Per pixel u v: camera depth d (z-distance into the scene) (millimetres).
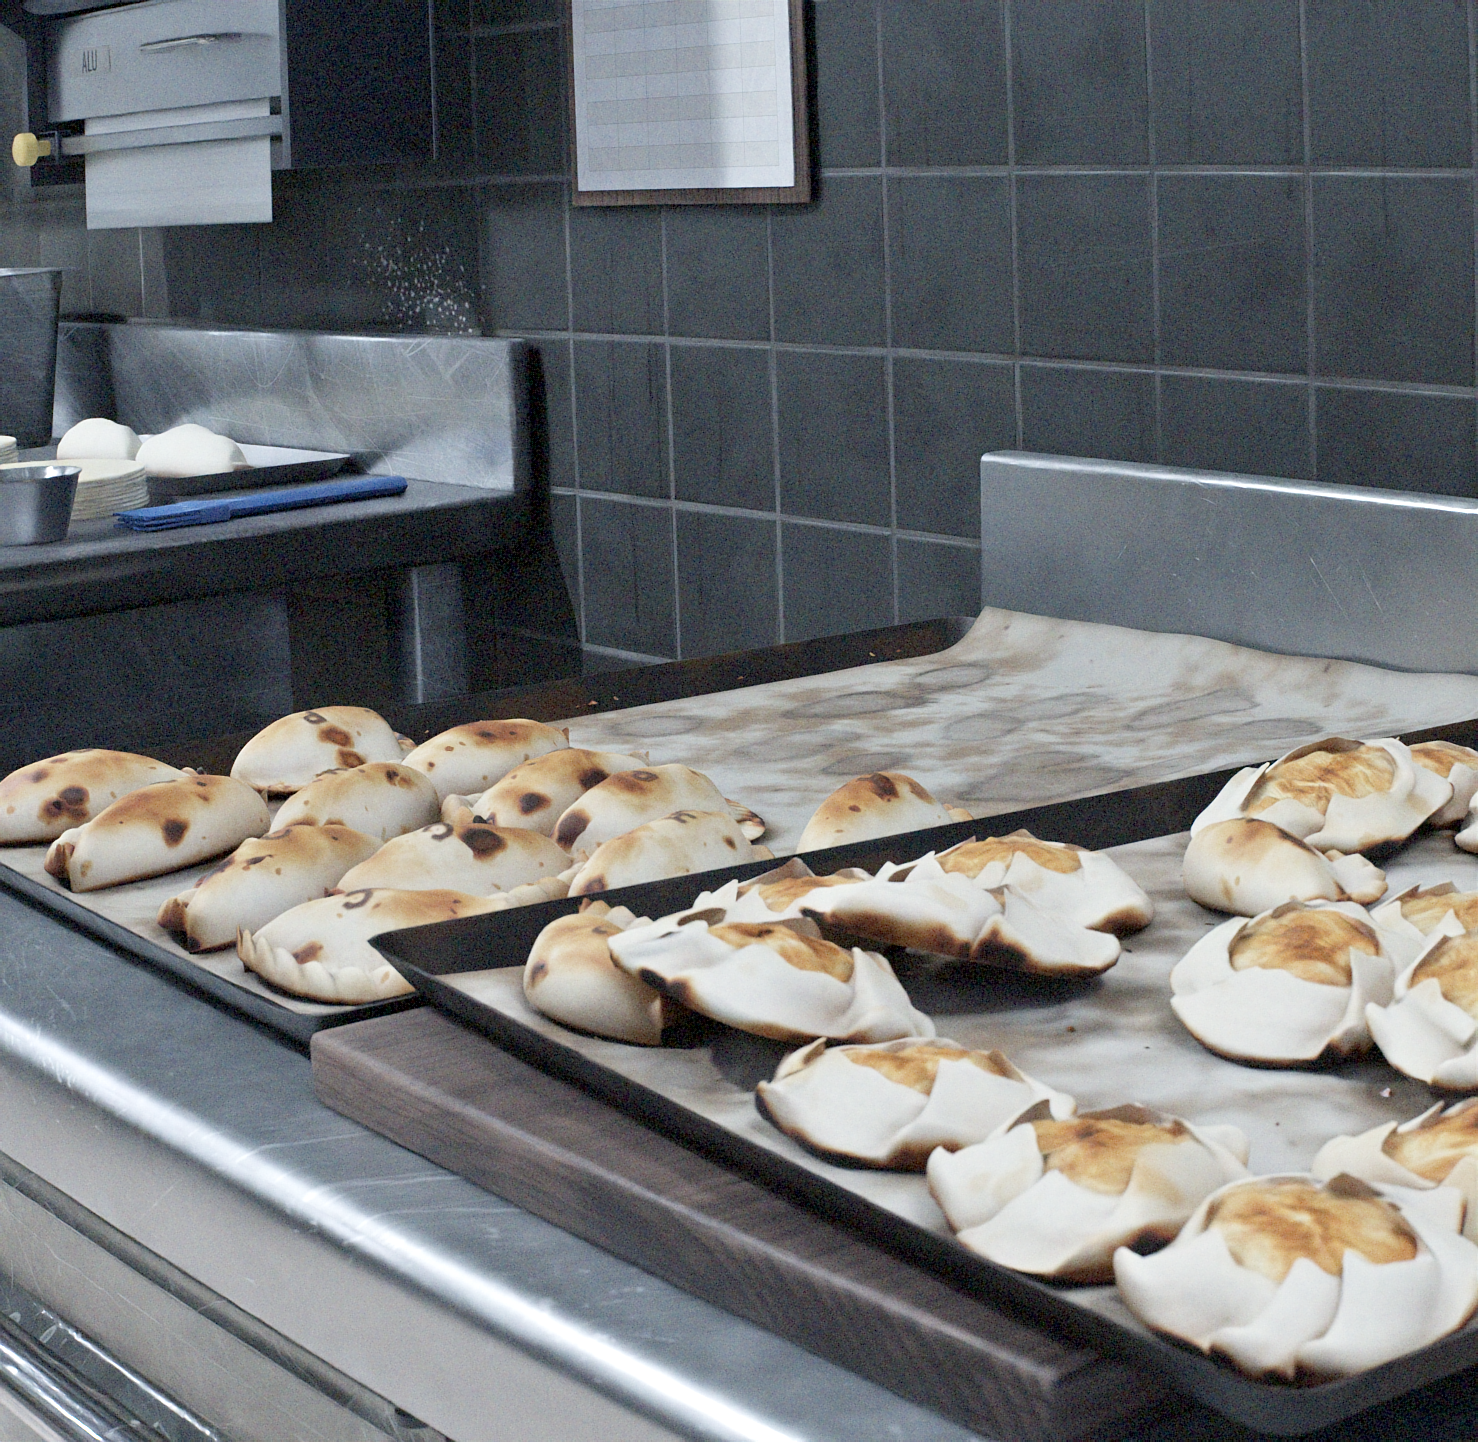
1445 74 1204
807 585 1618
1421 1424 560
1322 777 937
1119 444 1405
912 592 1548
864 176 1525
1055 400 1437
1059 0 1386
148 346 2185
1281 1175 583
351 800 1050
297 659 2108
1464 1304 532
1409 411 1255
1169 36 1332
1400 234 1241
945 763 1187
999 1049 744
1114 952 784
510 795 1063
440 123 1848
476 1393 664
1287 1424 506
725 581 1678
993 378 1470
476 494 1805
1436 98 1210
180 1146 779
